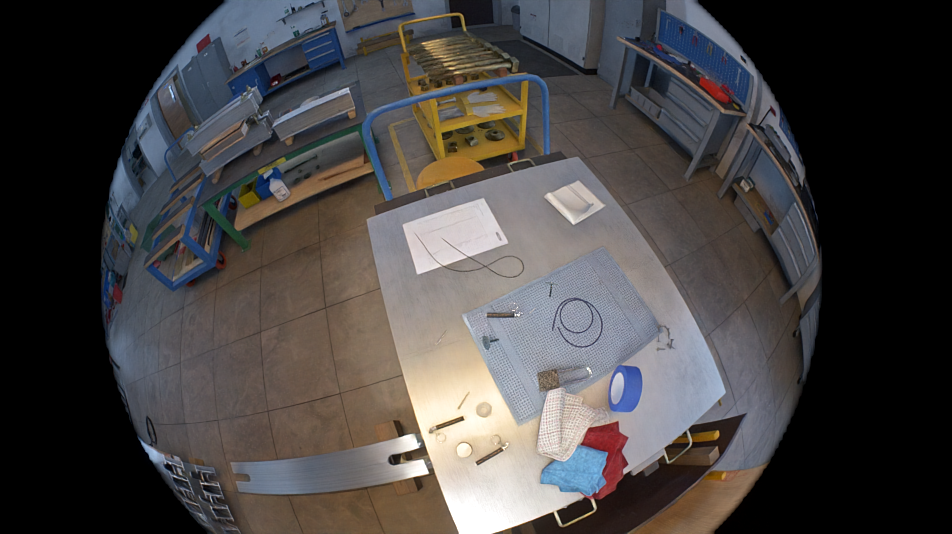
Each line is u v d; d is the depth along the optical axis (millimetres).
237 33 2288
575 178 1031
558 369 710
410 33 3659
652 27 1610
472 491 583
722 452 467
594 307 776
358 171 1846
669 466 672
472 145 1850
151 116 2083
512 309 803
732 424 528
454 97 1664
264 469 874
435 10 3512
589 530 550
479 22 4045
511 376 715
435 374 738
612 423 595
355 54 3795
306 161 1982
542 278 840
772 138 952
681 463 617
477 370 734
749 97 981
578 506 776
